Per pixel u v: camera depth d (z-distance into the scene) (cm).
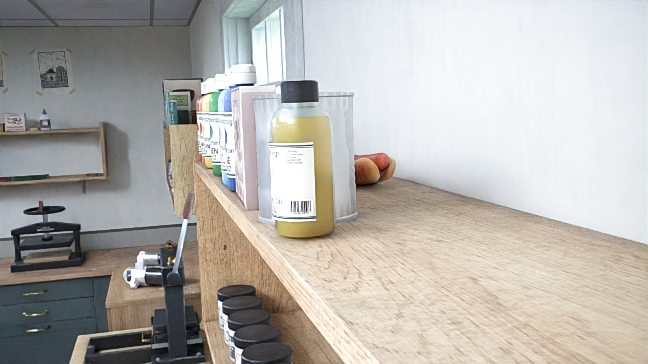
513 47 58.0
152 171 467.6
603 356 25.0
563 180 52.2
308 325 125.3
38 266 406.2
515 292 33.7
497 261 40.2
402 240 47.3
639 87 43.5
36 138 445.1
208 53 336.8
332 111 54.3
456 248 44.1
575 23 49.5
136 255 438.5
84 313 402.2
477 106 65.1
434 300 32.8
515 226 50.9
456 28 68.3
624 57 44.7
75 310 400.6
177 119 333.7
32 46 438.3
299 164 47.3
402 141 85.1
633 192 44.7
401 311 31.3
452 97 70.3
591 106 48.3
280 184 48.1
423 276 37.4
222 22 253.7
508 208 59.4
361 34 98.3
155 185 469.2
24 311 392.9
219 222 128.9
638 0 43.1
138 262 311.7
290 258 43.0
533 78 55.3
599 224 48.3
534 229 49.5
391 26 86.2
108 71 452.6
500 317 29.9
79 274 396.9
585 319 29.2
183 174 271.3
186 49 464.7
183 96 362.5
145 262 310.7
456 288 34.8
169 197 472.7
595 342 26.5
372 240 47.7
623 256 40.3
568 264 38.9
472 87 65.8
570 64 50.4
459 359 25.2
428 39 75.2
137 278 310.8
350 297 33.8
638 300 31.6
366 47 96.4
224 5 243.6
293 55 136.0
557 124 52.5
